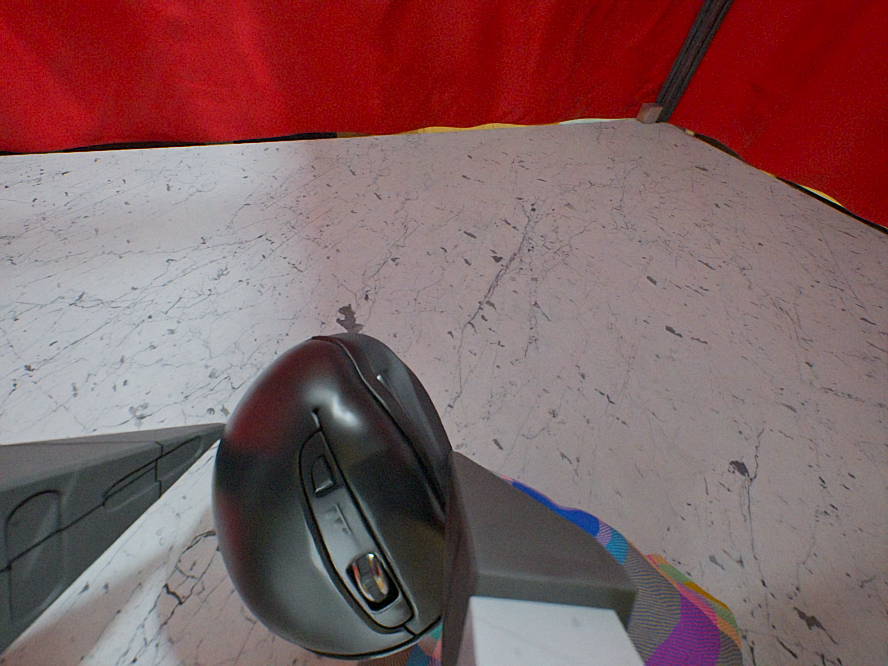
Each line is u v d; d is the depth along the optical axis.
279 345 0.234
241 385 0.212
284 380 0.080
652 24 0.492
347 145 0.461
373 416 0.082
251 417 0.076
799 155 0.442
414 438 0.092
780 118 0.450
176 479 0.080
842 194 0.423
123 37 0.350
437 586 0.085
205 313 0.249
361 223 0.338
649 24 0.491
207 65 0.384
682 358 0.246
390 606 0.081
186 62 0.375
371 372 0.099
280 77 0.420
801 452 0.204
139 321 0.241
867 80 0.374
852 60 0.379
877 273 0.330
